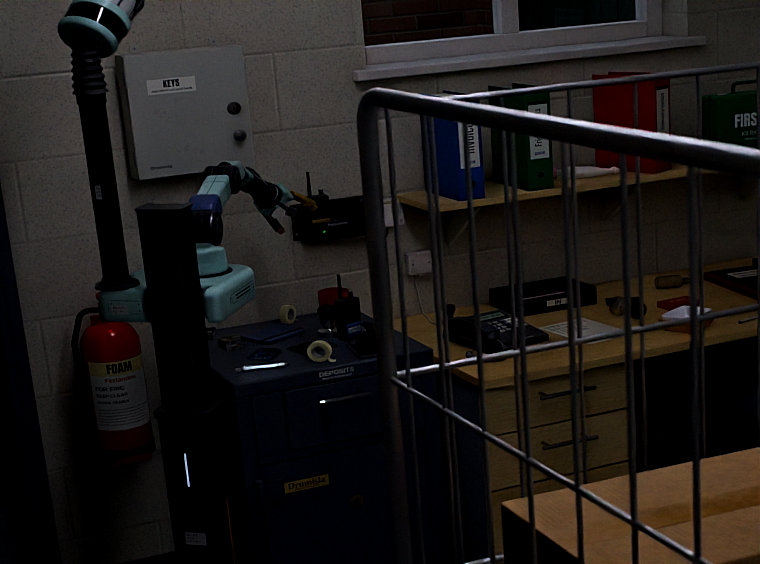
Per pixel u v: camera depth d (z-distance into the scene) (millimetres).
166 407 2924
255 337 3602
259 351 3503
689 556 1159
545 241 4118
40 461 3668
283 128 3719
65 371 3643
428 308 4018
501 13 4028
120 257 2909
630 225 4221
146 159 3519
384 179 3869
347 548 3483
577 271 1755
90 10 2768
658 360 4251
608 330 3720
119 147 3560
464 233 4006
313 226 3751
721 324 3713
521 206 4059
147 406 3607
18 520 3844
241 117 3589
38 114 3462
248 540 3392
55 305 3592
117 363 3513
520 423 1775
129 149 3547
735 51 4221
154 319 2869
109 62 3500
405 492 1724
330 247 3854
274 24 3643
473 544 3623
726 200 4338
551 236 4122
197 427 2904
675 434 4476
